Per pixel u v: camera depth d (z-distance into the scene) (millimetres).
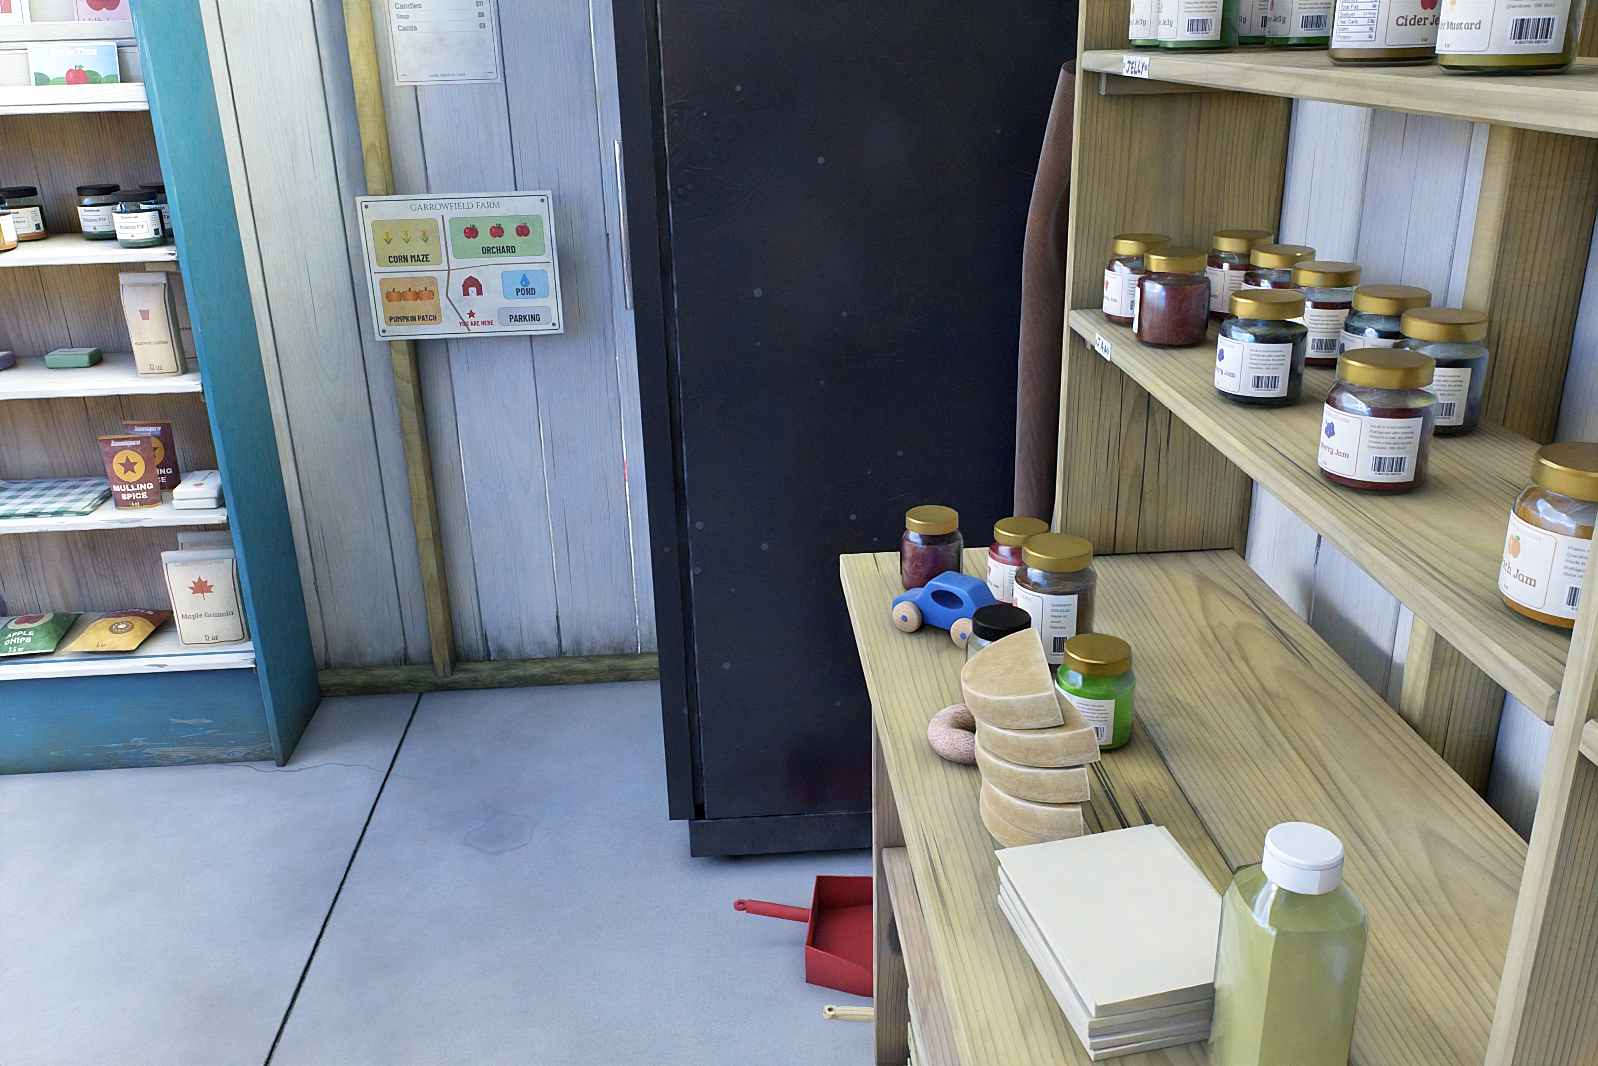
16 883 2484
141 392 2542
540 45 2726
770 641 2301
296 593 2980
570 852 2528
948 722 1171
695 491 2194
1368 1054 827
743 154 2005
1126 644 1168
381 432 2998
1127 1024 827
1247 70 958
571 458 3048
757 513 2215
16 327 2769
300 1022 2115
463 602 3159
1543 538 682
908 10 1947
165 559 2758
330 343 2919
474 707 3076
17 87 2346
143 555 2965
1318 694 1258
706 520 2214
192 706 2818
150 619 2868
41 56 2389
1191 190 1438
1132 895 904
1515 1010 680
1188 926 872
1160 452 1544
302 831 2619
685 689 2324
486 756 2868
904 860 1686
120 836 2620
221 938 2316
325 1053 2049
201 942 2308
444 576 3114
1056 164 1861
